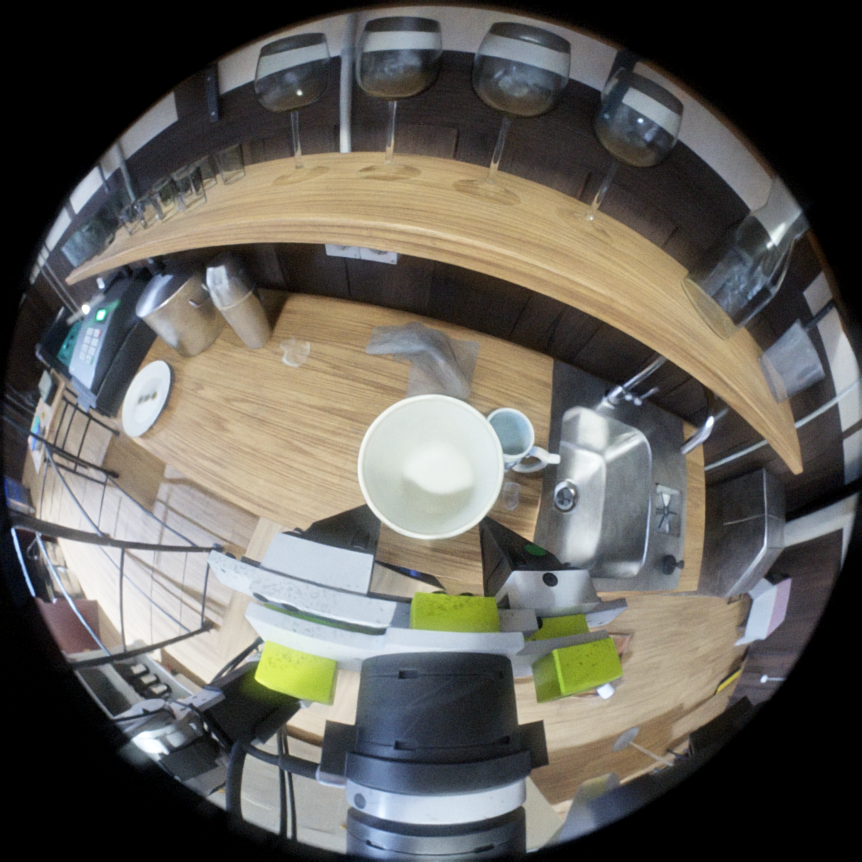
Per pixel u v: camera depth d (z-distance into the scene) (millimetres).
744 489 642
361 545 113
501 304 524
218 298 347
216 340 511
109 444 1118
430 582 477
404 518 155
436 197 195
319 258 499
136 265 470
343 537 116
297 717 805
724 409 499
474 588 1208
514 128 197
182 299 353
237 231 176
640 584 423
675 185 163
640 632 1139
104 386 341
